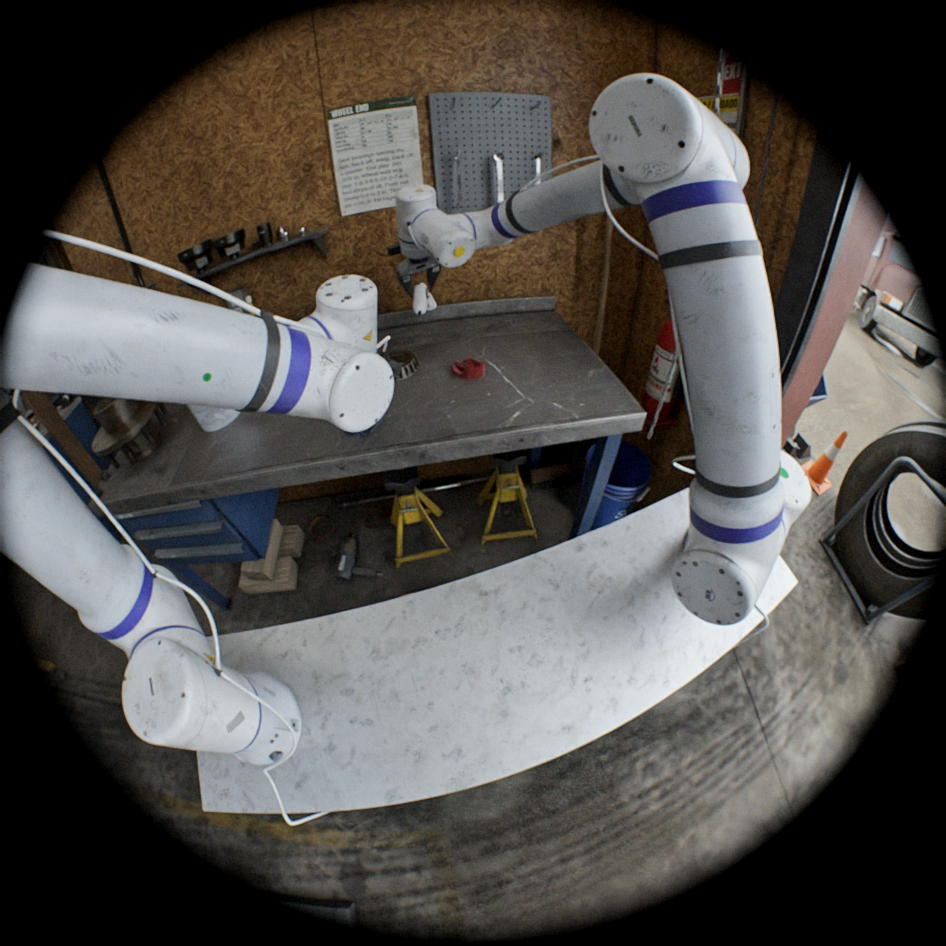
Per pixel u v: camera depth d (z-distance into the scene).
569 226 1.053
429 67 0.577
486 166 0.853
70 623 1.076
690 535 0.452
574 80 0.630
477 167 0.853
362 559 1.562
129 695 0.233
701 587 0.423
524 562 0.698
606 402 0.842
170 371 0.203
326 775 0.392
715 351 0.300
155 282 0.835
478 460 1.842
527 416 0.814
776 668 0.947
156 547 0.915
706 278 0.267
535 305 1.261
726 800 0.621
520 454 1.337
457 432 0.786
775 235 0.526
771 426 0.300
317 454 0.762
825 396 1.277
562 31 0.491
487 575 0.682
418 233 0.680
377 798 0.370
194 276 0.808
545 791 0.816
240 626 1.286
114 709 0.818
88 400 3.576
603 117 0.224
